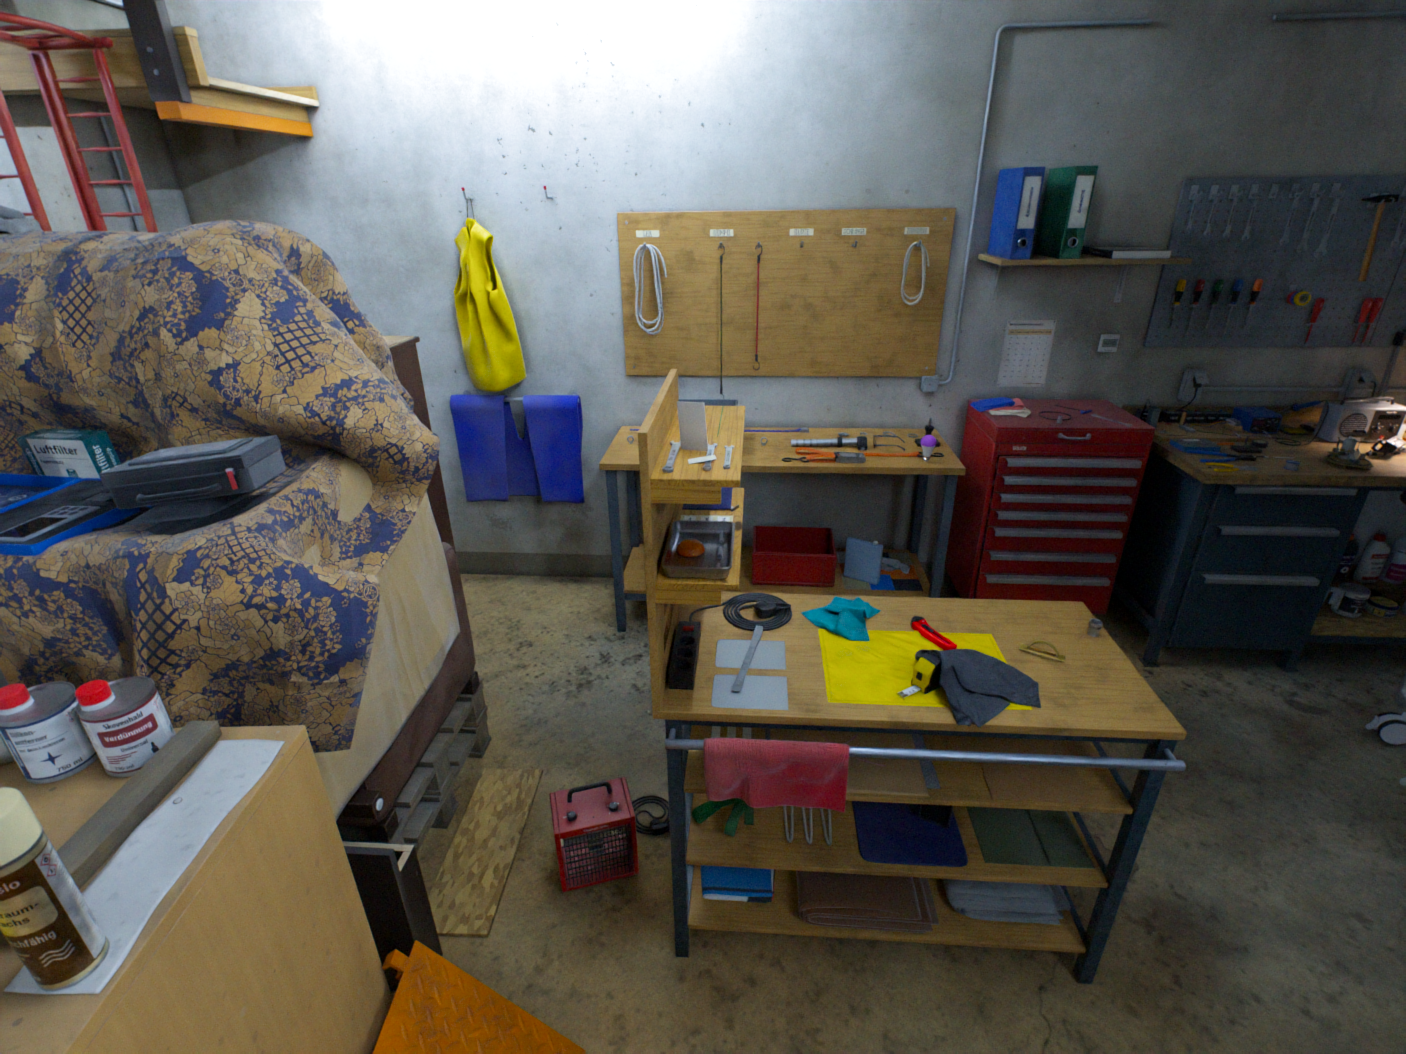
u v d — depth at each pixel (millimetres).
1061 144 2791
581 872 2087
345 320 1947
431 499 2623
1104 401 3152
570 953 1904
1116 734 1461
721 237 3018
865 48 2706
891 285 3048
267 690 1369
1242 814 2298
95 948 799
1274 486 2618
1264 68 2638
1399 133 2692
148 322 1524
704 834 1815
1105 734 1463
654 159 2923
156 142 2982
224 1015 965
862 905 1813
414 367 2473
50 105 2290
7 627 1323
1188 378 3091
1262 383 3116
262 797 1057
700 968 1862
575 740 2655
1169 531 2946
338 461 1676
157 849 950
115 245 1624
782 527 3442
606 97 2841
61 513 1417
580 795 2084
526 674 3030
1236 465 2677
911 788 1631
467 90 2868
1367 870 2103
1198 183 2800
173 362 1539
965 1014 1749
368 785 1786
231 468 1322
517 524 3699
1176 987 1801
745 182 2933
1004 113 2761
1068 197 2625
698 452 1432
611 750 2604
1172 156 2780
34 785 1060
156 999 846
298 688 1366
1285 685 2893
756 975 1843
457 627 2220
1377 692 2845
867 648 1728
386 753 1839
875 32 2682
